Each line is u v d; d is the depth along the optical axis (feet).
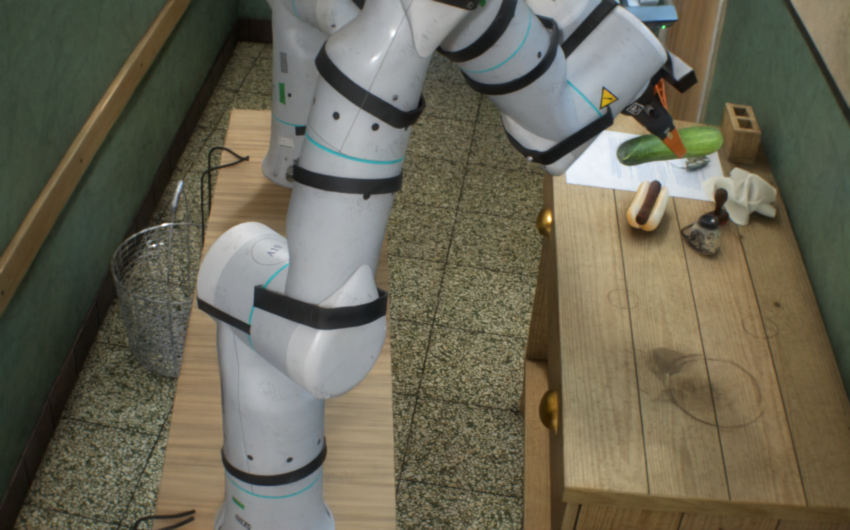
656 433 5.494
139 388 9.498
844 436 5.553
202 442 5.282
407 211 12.032
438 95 14.251
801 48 7.221
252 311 4.003
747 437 5.509
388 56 3.556
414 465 9.049
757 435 5.525
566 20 4.650
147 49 10.473
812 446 5.480
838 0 6.491
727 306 6.393
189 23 12.295
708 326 6.226
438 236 11.698
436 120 13.710
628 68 4.519
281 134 7.037
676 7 12.078
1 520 7.832
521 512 8.717
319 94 3.688
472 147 13.245
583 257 6.675
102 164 9.715
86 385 9.463
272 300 3.931
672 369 5.901
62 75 8.374
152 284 10.098
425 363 10.074
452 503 8.745
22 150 7.722
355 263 3.849
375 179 3.721
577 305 6.291
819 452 5.447
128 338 10.011
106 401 9.329
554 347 6.590
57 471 8.626
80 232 9.297
